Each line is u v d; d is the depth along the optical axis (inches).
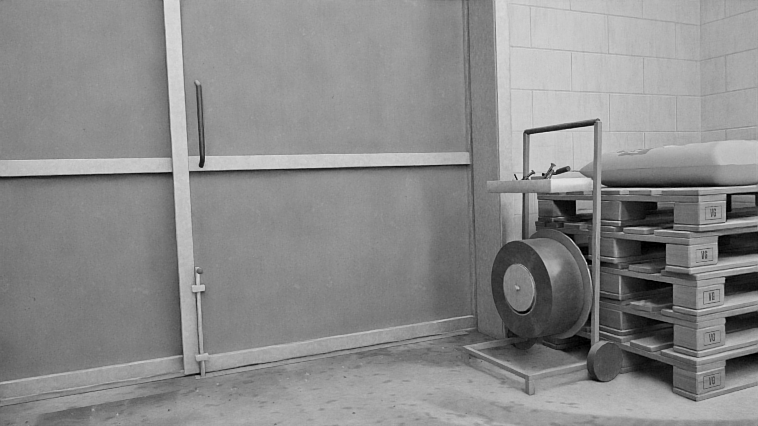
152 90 95.23
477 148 113.65
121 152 93.60
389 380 90.01
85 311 92.19
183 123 93.59
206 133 96.33
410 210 112.62
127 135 93.89
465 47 115.62
